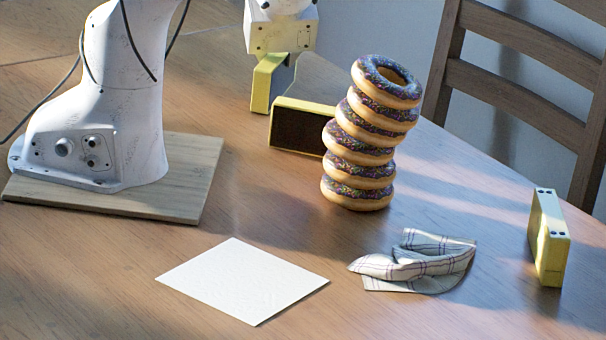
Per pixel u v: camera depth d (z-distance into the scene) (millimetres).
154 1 2271
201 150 2529
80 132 2376
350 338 2115
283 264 2262
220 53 2896
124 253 2250
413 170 2561
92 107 2369
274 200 2429
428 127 2706
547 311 2222
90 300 2136
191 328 2100
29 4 3016
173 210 2351
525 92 2991
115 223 2322
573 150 2908
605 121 2841
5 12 2971
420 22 3311
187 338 2078
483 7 3032
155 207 2354
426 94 3149
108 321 2096
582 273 2324
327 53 3567
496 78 3036
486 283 2273
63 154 2385
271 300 2176
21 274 2176
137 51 2301
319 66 2887
